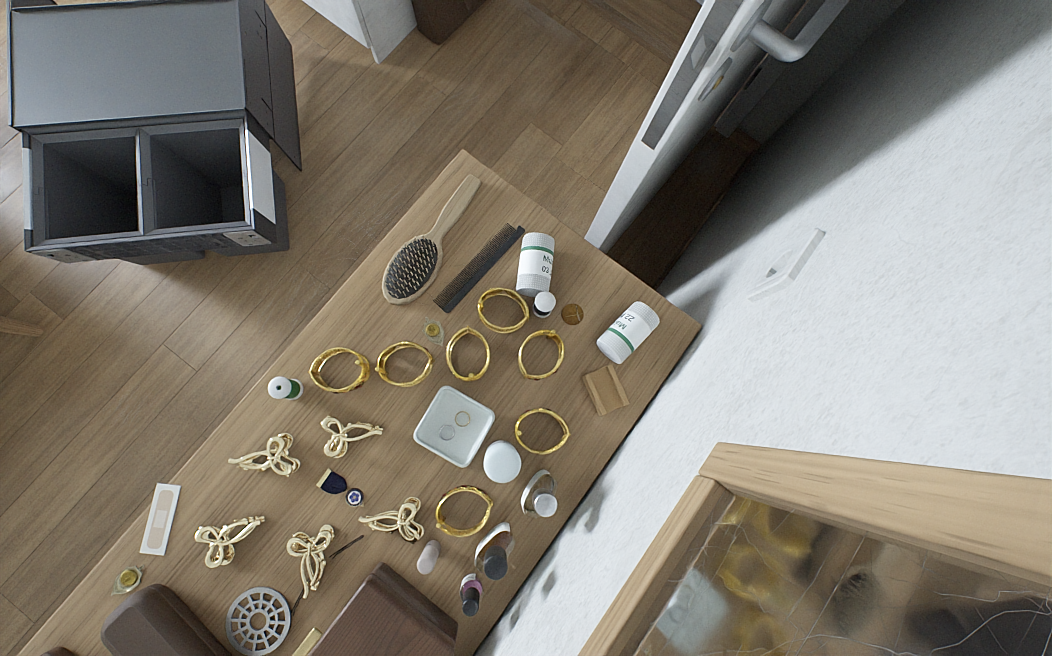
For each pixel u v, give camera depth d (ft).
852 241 1.414
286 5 5.343
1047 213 0.799
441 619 1.860
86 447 4.430
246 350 4.662
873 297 1.103
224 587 1.922
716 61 1.534
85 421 4.469
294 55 5.241
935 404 0.737
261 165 4.097
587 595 1.385
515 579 1.986
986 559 0.472
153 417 4.507
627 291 2.230
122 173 4.417
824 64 4.072
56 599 4.200
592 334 2.185
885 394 0.850
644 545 1.280
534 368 2.144
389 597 1.731
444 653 1.700
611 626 0.996
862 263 1.264
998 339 0.715
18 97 3.755
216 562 1.848
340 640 1.689
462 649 1.929
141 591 1.791
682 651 0.804
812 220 1.882
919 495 0.569
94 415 4.482
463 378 2.013
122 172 4.401
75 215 4.084
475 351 2.143
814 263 1.561
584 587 1.442
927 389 0.772
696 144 5.197
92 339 4.601
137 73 3.835
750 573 0.786
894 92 2.071
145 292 4.706
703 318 2.360
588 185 5.162
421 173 5.082
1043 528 0.436
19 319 4.596
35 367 4.528
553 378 2.141
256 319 4.719
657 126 1.940
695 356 2.043
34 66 3.789
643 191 2.986
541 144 5.216
